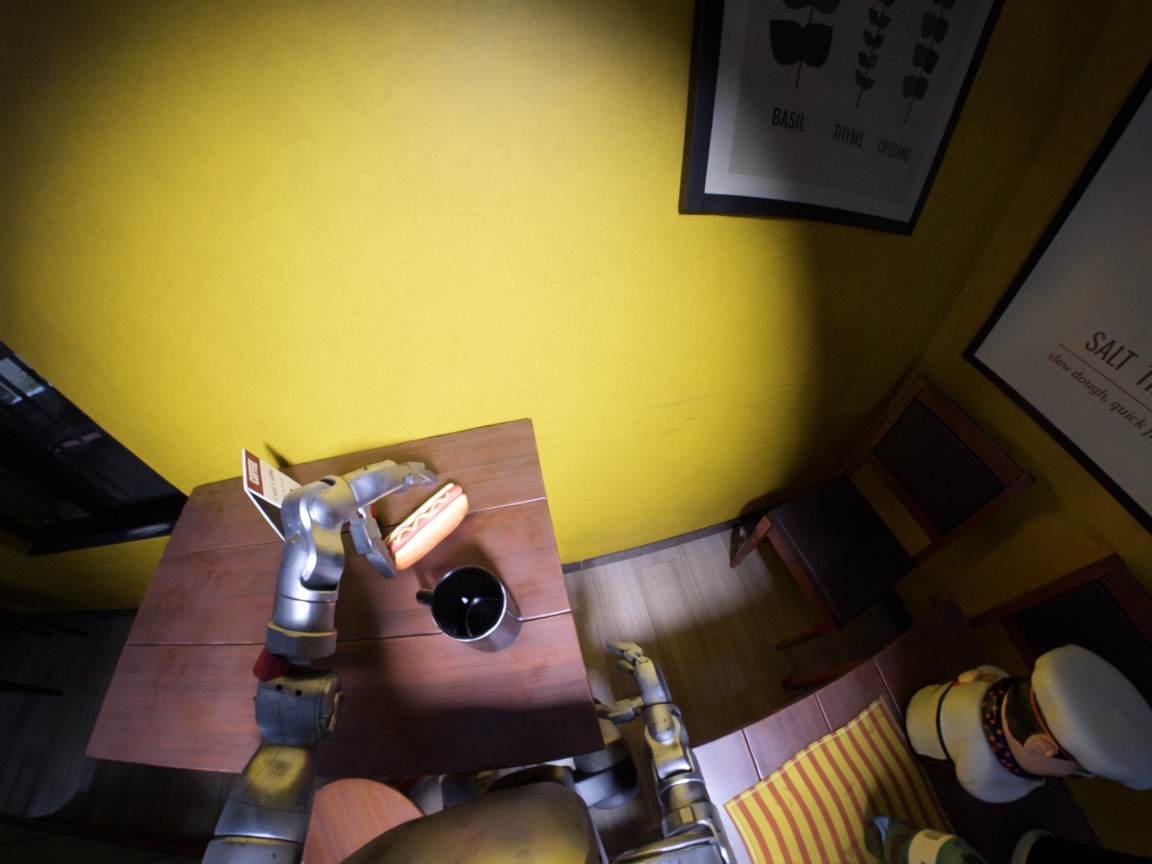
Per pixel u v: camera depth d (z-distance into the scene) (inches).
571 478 33.70
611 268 19.36
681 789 10.76
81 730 23.11
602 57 10.92
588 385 25.67
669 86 12.25
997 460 22.66
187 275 11.75
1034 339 20.00
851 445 46.66
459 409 24.33
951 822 9.29
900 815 10.29
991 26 8.49
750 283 21.98
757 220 18.48
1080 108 10.98
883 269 22.93
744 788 13.05
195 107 7.36
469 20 8.79
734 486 44.31
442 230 15.41
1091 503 16.55
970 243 22.04
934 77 11.09
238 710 10.84
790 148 14.48
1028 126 13.47
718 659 41.96
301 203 12.02
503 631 13.16
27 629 27.16
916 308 27.39
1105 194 11.53
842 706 15.24
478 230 15.95
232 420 18.88
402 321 18.40
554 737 11.99
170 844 16.26
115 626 35.86
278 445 21.79
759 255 20.41
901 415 32.94
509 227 16.26
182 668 11.50
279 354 17.04
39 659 27.46
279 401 19.27
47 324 9.25
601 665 42.45
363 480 13.47
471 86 10.83
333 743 10.79
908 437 32.18
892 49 10.19
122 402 14.36
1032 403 21.17
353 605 15.64
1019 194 17.90
